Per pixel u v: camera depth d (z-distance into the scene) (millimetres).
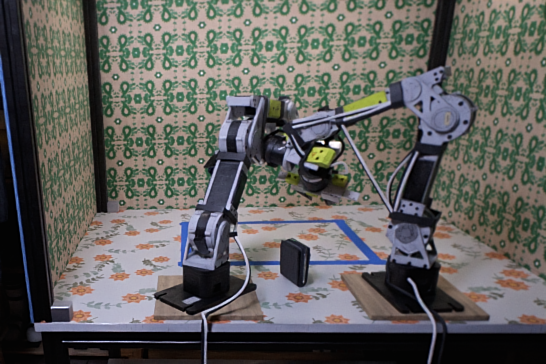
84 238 1682
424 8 1663
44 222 1076
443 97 984
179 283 1270
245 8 1707
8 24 926
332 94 1780
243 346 1123
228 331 1101
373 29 1697
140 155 1914
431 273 1103
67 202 1471
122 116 1868
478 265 1328
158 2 1723
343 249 1481
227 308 1130
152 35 1762
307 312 1125
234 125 1175
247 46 1748
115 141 1903
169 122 1862
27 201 1044
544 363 2046
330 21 1700
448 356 2508
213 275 1144
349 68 1746
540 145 1238
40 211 1046
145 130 1879
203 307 1120
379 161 1847
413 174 1052
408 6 1665
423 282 1112
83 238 1683
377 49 1717
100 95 1817
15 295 2700
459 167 1602
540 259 1240
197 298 1160
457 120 976
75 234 1576
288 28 1718
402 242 1104
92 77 1799
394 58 1723
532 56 1264
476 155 1508
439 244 1485
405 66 1729
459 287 1210
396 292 1133
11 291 2683
